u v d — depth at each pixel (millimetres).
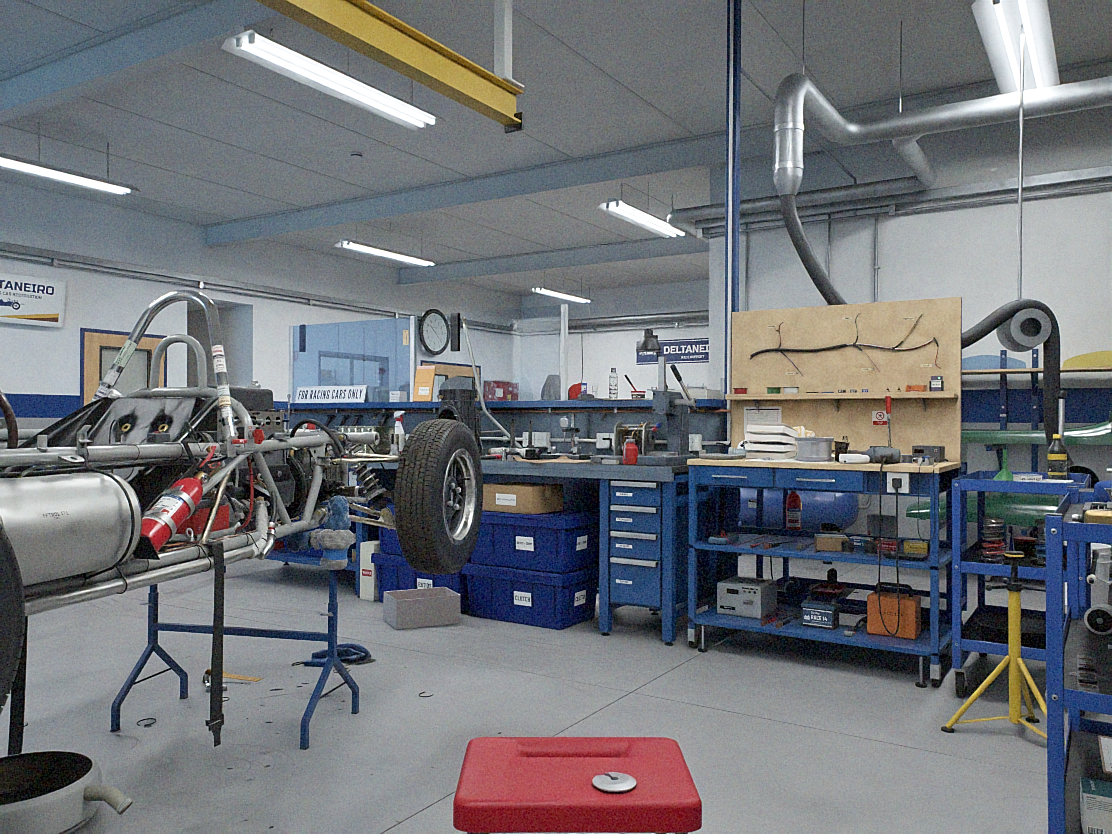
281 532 2873
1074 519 1906
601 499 4399
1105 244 6145
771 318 4502
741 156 7241
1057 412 4484
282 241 11877
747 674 3738
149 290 10338
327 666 3011
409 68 3421
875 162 6966
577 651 4088
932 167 6209
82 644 4203
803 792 2557
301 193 9362
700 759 2796
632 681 3623
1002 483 3345
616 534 4325
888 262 6906
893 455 3789
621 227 10877
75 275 9613
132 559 2209
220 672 2476
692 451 4784
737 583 4212
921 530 6761
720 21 5307
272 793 2532
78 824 2309
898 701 3399
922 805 2483
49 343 9381
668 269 13842
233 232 10706
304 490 3257
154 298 10391
